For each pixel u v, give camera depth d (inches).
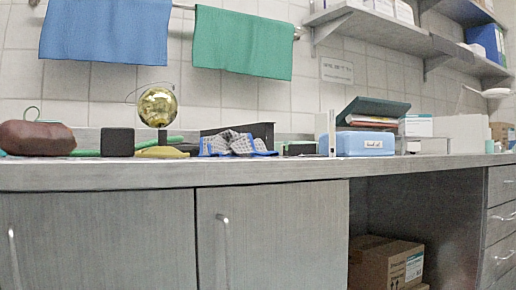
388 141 35.42
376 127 58.14
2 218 16.58
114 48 39.44
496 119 95.92
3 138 17.96
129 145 26.74
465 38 92.22
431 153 59.09
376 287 48.88
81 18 37.36
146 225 21.40
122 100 43.70
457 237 50.06
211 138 30.28
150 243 21.48
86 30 37.95
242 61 49.59
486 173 46.91
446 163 37.61
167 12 43.01
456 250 50.01
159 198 21.92
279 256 26.62
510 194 51.98
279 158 27.68
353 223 63.96
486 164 43.81
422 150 60.93
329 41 62.70
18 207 17.20
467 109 90.26
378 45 69.99
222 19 47.17
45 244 17.96
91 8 38.02
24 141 18.74
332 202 29.55
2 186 15.90
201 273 23.24
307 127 59.45
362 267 51.18
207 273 23.47
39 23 37.58
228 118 51.77
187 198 22.91
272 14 56.27
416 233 56.60
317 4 61.52
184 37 48.32
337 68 63.28
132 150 26.83
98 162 19.00
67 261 18.62
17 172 16.43
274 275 26.34
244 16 49.23
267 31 51.13
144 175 20.41
